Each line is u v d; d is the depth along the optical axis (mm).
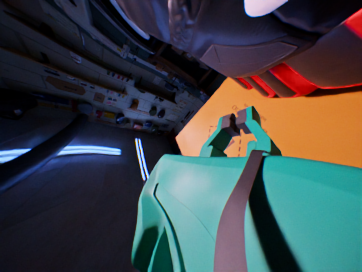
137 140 2489
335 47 73
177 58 1821
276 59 80
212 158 60
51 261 932
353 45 73
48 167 1189
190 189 56
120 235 1077
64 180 1153
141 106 2314
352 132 108
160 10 82
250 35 71
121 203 1227
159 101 2223
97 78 1462
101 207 1122
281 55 77
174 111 2858
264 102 169
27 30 1130
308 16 64
